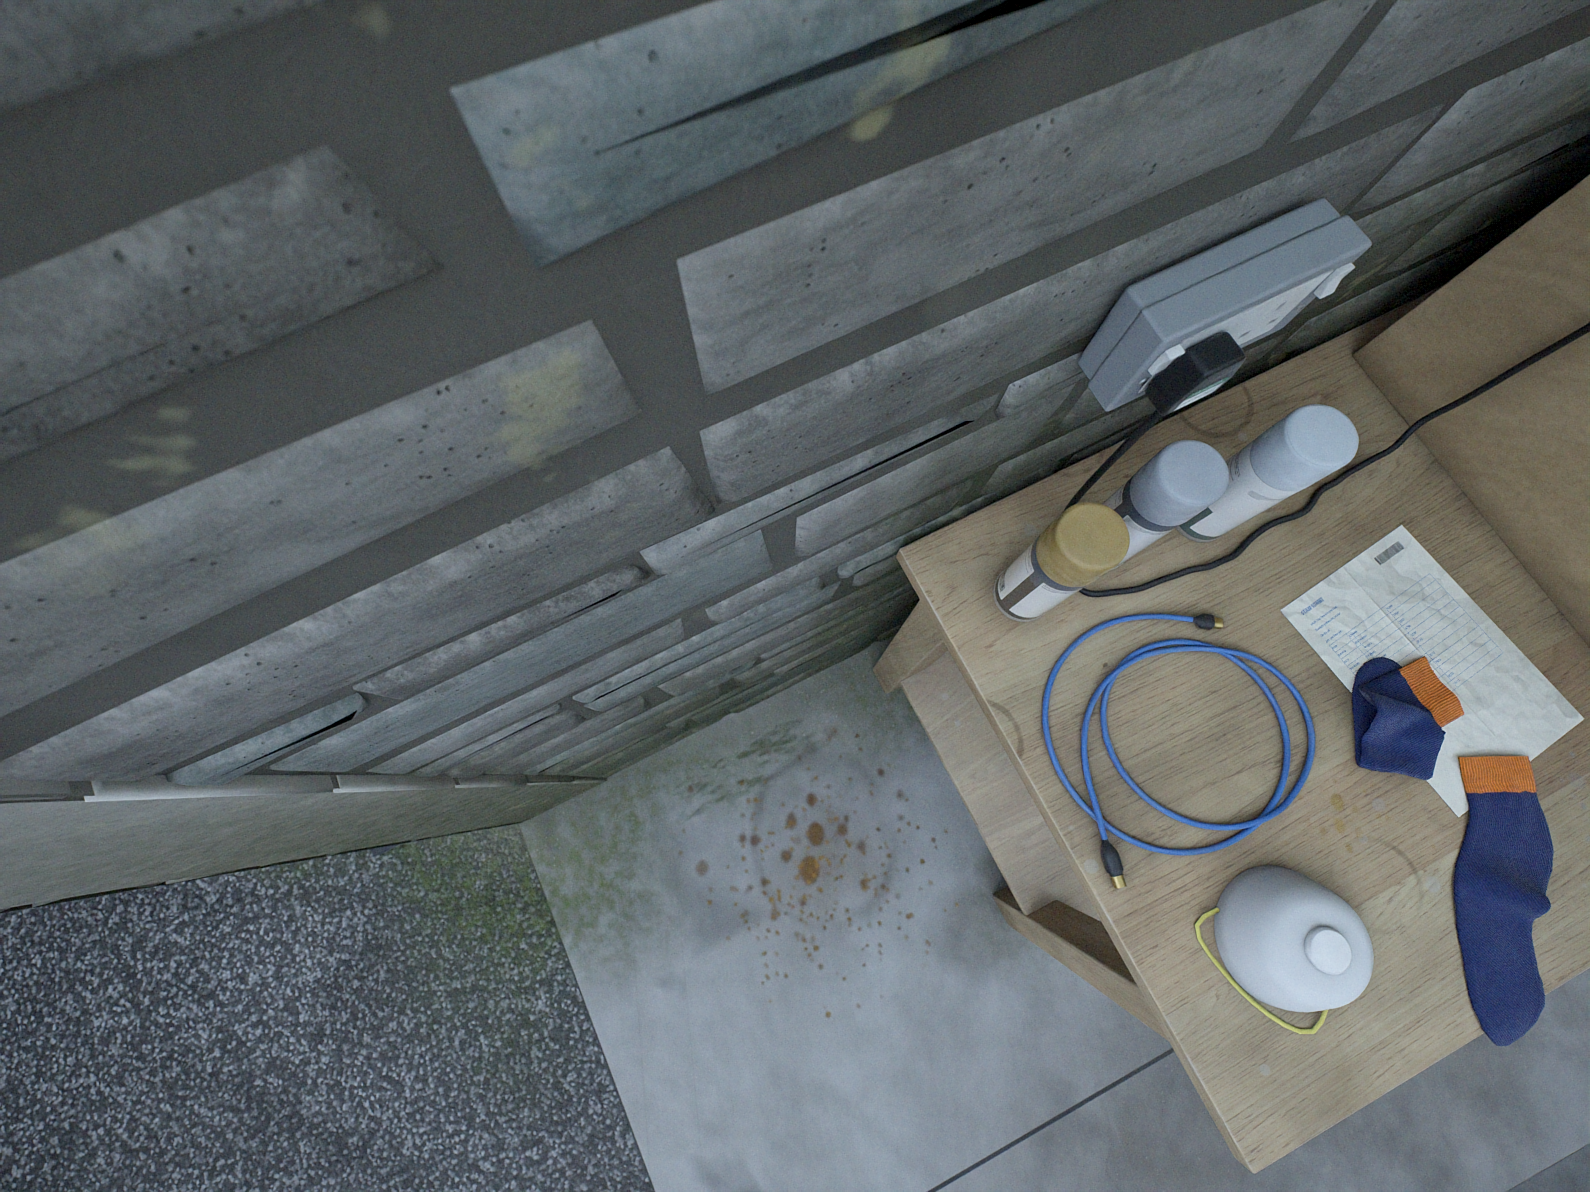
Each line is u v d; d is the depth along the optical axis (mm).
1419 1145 1283
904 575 975
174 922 1427
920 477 601
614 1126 1318
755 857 1436
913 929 1394
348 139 169
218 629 331
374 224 188
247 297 186
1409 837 678
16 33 125
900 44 207
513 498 347
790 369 358
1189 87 294
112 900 1441
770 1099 1324
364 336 222
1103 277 414
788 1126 1312
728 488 439
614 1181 1295
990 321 399
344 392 239
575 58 175
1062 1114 1307
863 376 388
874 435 467
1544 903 636
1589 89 497
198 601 294
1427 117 430
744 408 372
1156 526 623
